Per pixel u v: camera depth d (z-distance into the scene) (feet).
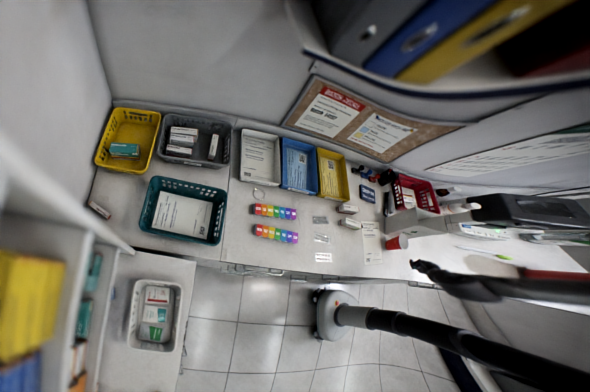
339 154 3.029
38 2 1.059
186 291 2.465
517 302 4.809
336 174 3.070
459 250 2.794
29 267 0.732
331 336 4.326
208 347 5.071
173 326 2.303
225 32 1.800
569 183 2.759
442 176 2.777
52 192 0.670
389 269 2.693
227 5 1.494
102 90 2.634
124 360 2.246
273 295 5.417
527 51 1.033
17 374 0.694
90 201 2.733
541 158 2.340
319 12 1.128
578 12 0.998
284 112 2.698
